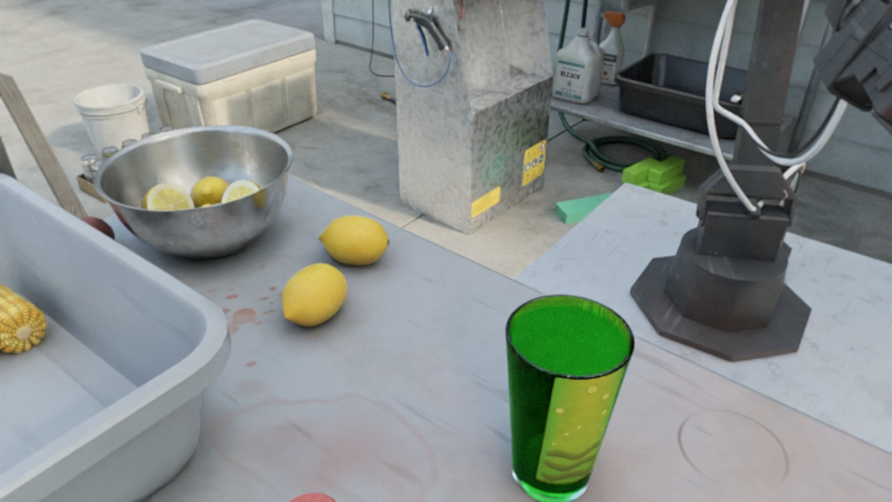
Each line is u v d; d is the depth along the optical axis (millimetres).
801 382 744
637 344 683
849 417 702
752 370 760
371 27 3771
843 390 734
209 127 876
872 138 2394
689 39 2663
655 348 678
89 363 651
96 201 2428
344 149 2795
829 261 941
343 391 627
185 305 530
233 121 2703
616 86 2735
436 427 591
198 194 843
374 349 676
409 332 698
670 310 835
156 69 2657
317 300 673
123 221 740
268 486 540
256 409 609
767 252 790
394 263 802
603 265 932
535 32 2262
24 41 4051
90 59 3769
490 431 588
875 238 2229
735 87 2506
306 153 2763
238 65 2621
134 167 831
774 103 741
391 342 685
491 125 2103
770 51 727
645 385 634
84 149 2792
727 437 583
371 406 612
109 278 597
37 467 398
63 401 609
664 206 1068
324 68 3647
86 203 2416
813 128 2505
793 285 894
